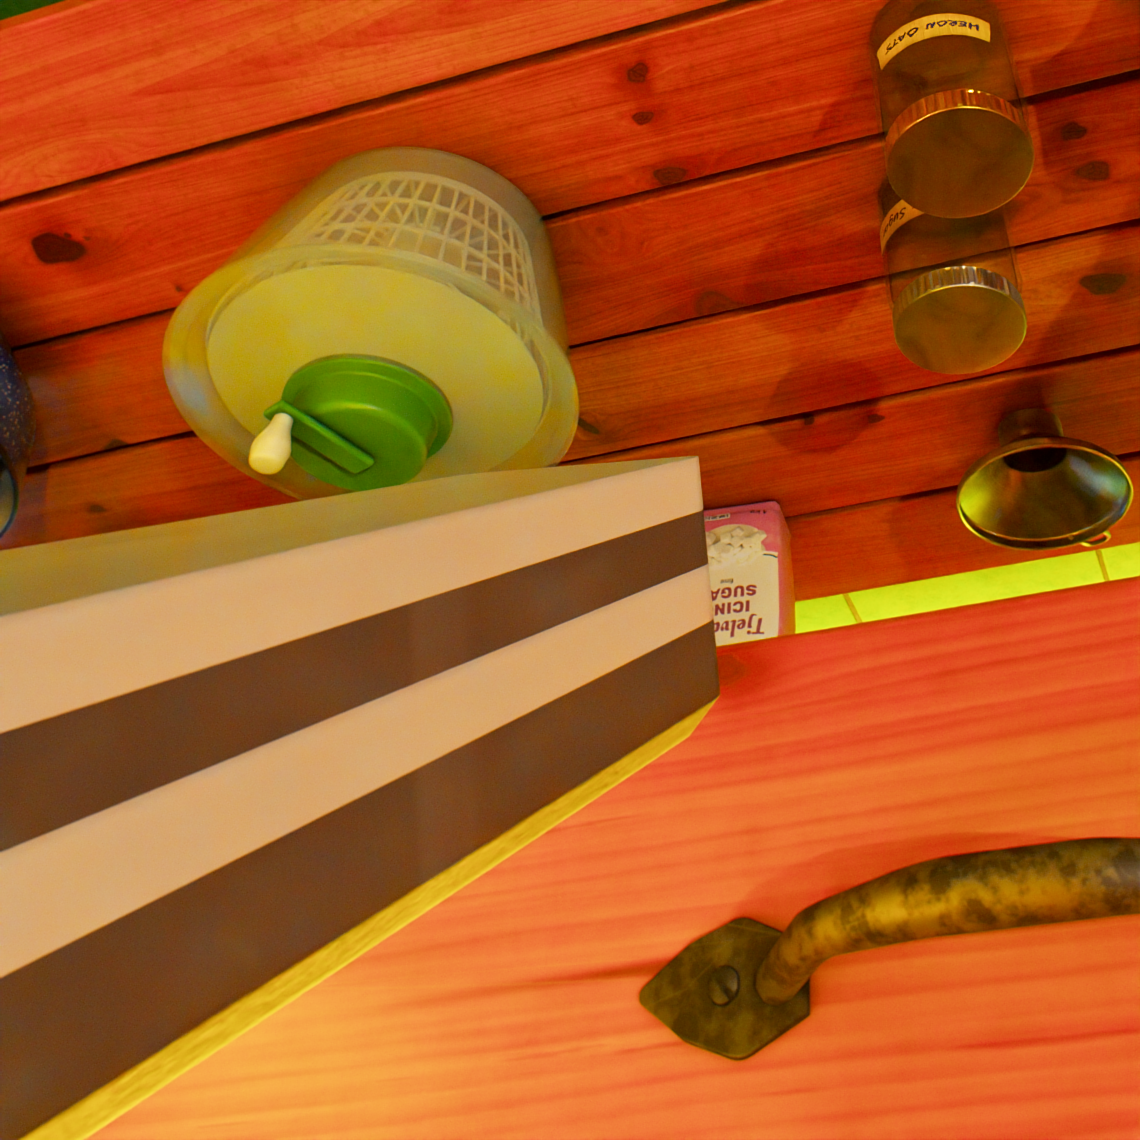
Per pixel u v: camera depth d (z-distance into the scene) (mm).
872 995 202
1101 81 797
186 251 884
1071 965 197
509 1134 203
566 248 878
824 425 990
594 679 59
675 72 786
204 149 841
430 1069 215
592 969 219
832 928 190
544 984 219
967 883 182
